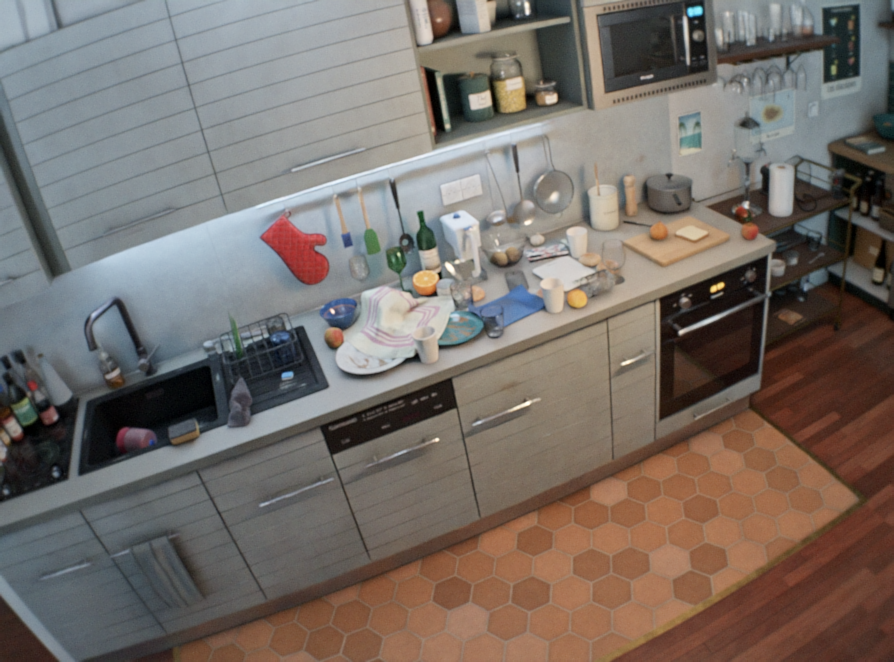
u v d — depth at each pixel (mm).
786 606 2125
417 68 2129
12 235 1773
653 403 2675
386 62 2066
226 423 2140
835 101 3244
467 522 2584
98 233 1964
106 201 1933
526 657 2200
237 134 1999
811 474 2612
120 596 2160
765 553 2344
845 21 3034
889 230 3241
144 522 2067
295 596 2529
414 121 2185
